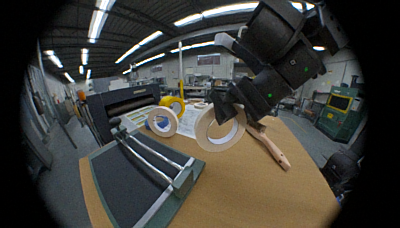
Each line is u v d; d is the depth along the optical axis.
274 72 0.084
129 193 0.126
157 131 0.343
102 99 0.597
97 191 0.110
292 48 0.058
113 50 3.109
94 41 1.609
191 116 0.543
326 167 0.140
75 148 1.178
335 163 0.104
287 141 0.272
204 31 2.177
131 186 0.141
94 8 0.622
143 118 0.760
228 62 4.360
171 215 0.103
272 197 0.118
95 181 0.128
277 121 0.449
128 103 0.878
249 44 0.078
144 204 0.113
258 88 0.107
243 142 0.303
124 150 0.240
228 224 0.094
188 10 1.595
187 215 0.114
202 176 0.194
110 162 0.188
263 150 0.252
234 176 0.185
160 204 0.114
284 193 0.116
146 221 0.085
